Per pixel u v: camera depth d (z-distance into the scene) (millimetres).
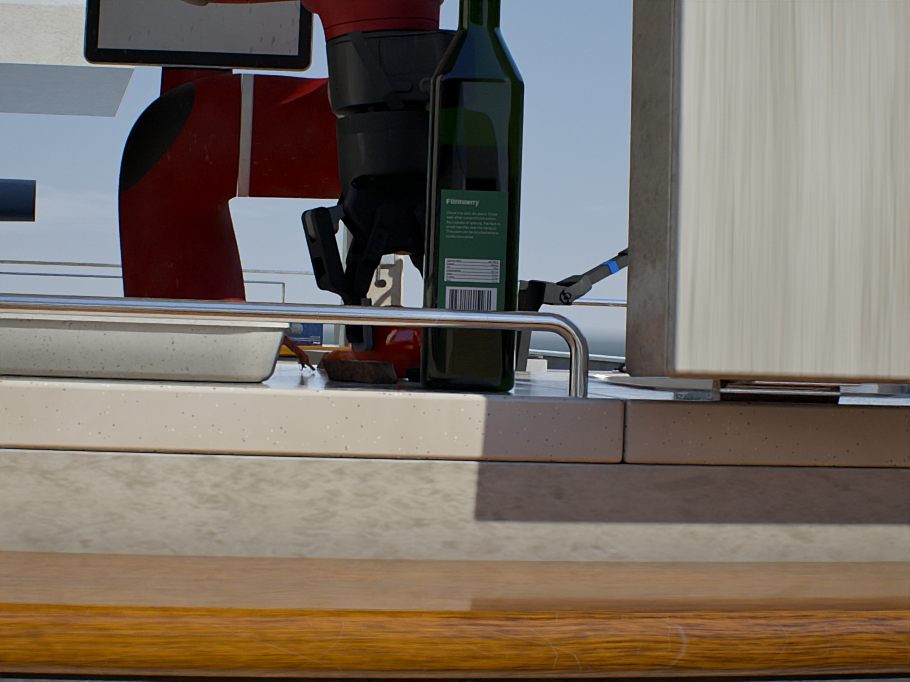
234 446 1218
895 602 1098
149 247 2263
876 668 1063
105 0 2298
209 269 2282
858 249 1221
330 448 1229
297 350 1600
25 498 1195
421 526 1241
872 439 1295
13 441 1192
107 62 2300
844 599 1107
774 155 1212
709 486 1276
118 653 983
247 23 2316
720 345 1203
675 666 1039
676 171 1202
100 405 1202
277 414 1222
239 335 1282
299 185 2235
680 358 1198
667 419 1269
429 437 1240
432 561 1233
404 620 1014
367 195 1490
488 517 1249
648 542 1268
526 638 1022
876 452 1296
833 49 1221
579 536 1260
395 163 1475
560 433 1256
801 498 1288
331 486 1230
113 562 1163
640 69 1274
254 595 1052
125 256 2291
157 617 991
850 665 1058
